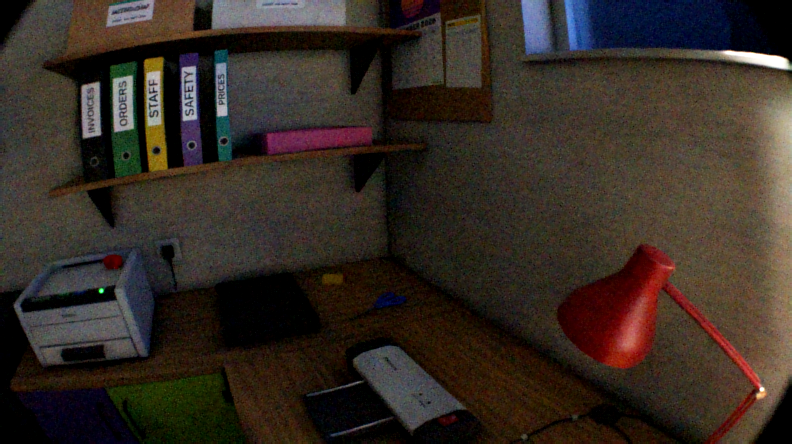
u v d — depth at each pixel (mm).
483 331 994
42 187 911
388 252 1573
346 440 626
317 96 1277
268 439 615
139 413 774
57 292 768
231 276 1319
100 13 648
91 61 735
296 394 758
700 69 418
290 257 1401
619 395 663
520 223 895
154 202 1129
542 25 756
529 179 843
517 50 775
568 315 396
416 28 1076
